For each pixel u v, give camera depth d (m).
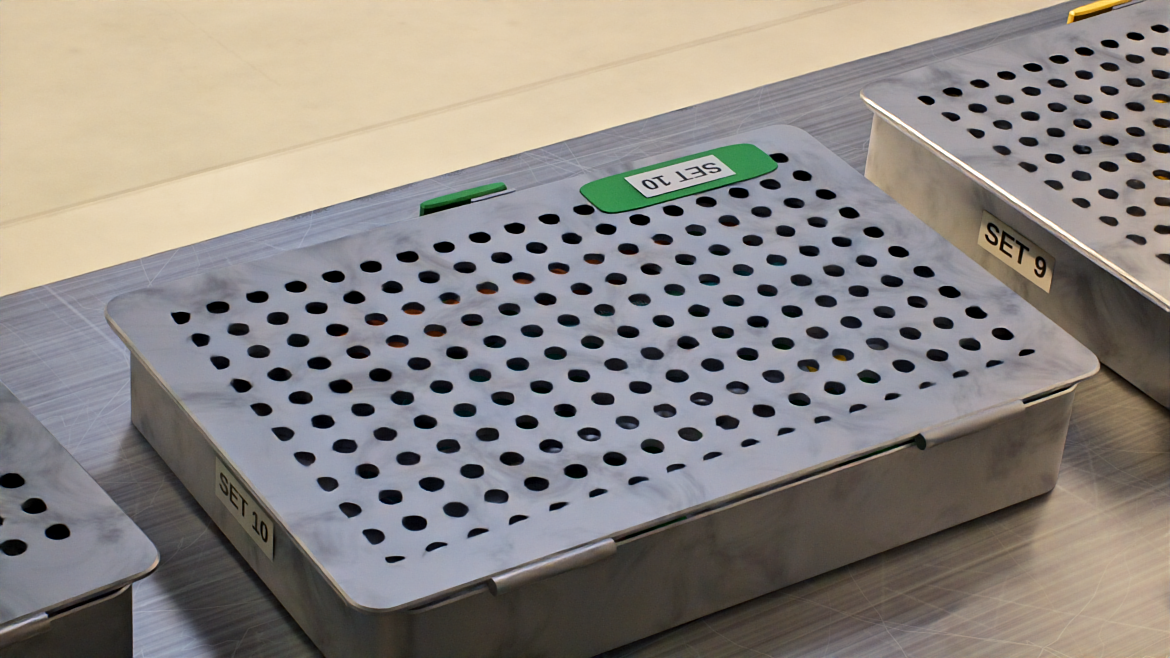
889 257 0.765
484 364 0.706
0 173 1.335
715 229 0.769
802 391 0.708
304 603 0.665
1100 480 0.751
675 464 0.681
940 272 0.760
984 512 0.730
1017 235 0.810
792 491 0.681
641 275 0.746
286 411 0.682
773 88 0.917
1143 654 0.692
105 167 1.348
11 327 0.767
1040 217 0.790
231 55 1.450
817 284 0.750
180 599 0.678
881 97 0.840
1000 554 0.720
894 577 0.709
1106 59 0.873
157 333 0.705
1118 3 0.912
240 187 1.343
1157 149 0.832
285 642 0.668
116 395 0.745
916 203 0.843
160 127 1.384
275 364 0.698
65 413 0.736
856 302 0.744
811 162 0.804
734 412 0.697
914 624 0.694
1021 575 0.714
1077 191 0.803
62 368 0.753
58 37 1.451
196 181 1.345
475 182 0.851
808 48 1.511
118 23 1.469
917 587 0.706
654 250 0.757
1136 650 0.693
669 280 0.745
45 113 1.386
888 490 0.702
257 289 0.725
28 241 1.288
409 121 1.410
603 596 0.661
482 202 0.770
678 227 0.768
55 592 0.618
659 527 0.697
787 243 0.766
